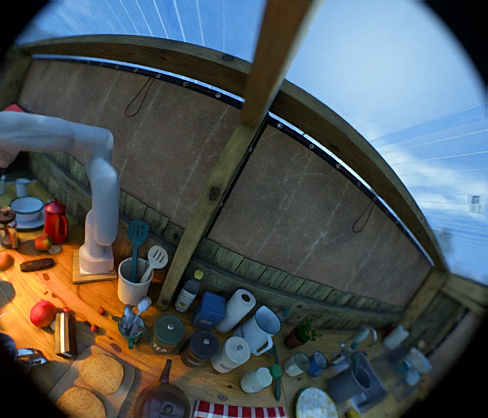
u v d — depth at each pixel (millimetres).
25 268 180
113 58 360
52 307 167
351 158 415
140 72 436
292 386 289
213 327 478
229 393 235
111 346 221
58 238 355
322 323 663
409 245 610
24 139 97
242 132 330
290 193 542
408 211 403
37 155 414
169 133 500
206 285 582
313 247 588
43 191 469
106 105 463
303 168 524
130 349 231
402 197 365
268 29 88
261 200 547
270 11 68
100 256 403
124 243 548
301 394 247
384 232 582
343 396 209
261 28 90
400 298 721
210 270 519
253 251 584
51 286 226
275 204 549
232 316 447
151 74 441
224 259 556
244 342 360
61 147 172
